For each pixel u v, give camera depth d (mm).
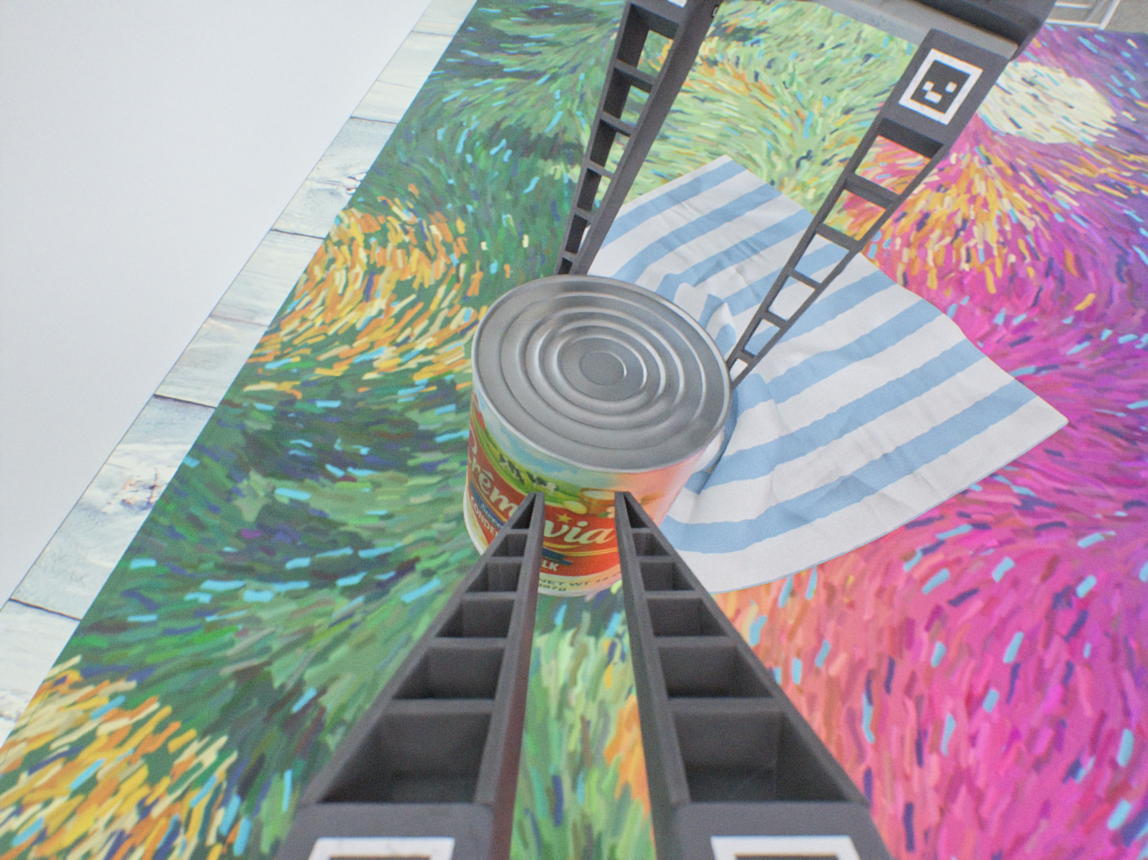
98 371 457
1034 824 342
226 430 489
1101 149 630
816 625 400
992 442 461
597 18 789
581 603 411
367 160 658
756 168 631
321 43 625
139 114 448
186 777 366
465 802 83
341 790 69
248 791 362
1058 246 563
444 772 81
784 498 442
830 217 591
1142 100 669
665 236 583
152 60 449
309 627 409
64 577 432
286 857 58
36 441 422
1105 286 537
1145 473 446
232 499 458
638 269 561
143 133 454
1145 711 368
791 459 460
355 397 502
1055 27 744
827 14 774
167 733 379
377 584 422
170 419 497
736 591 412
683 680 94
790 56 732
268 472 469
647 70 726
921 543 425
